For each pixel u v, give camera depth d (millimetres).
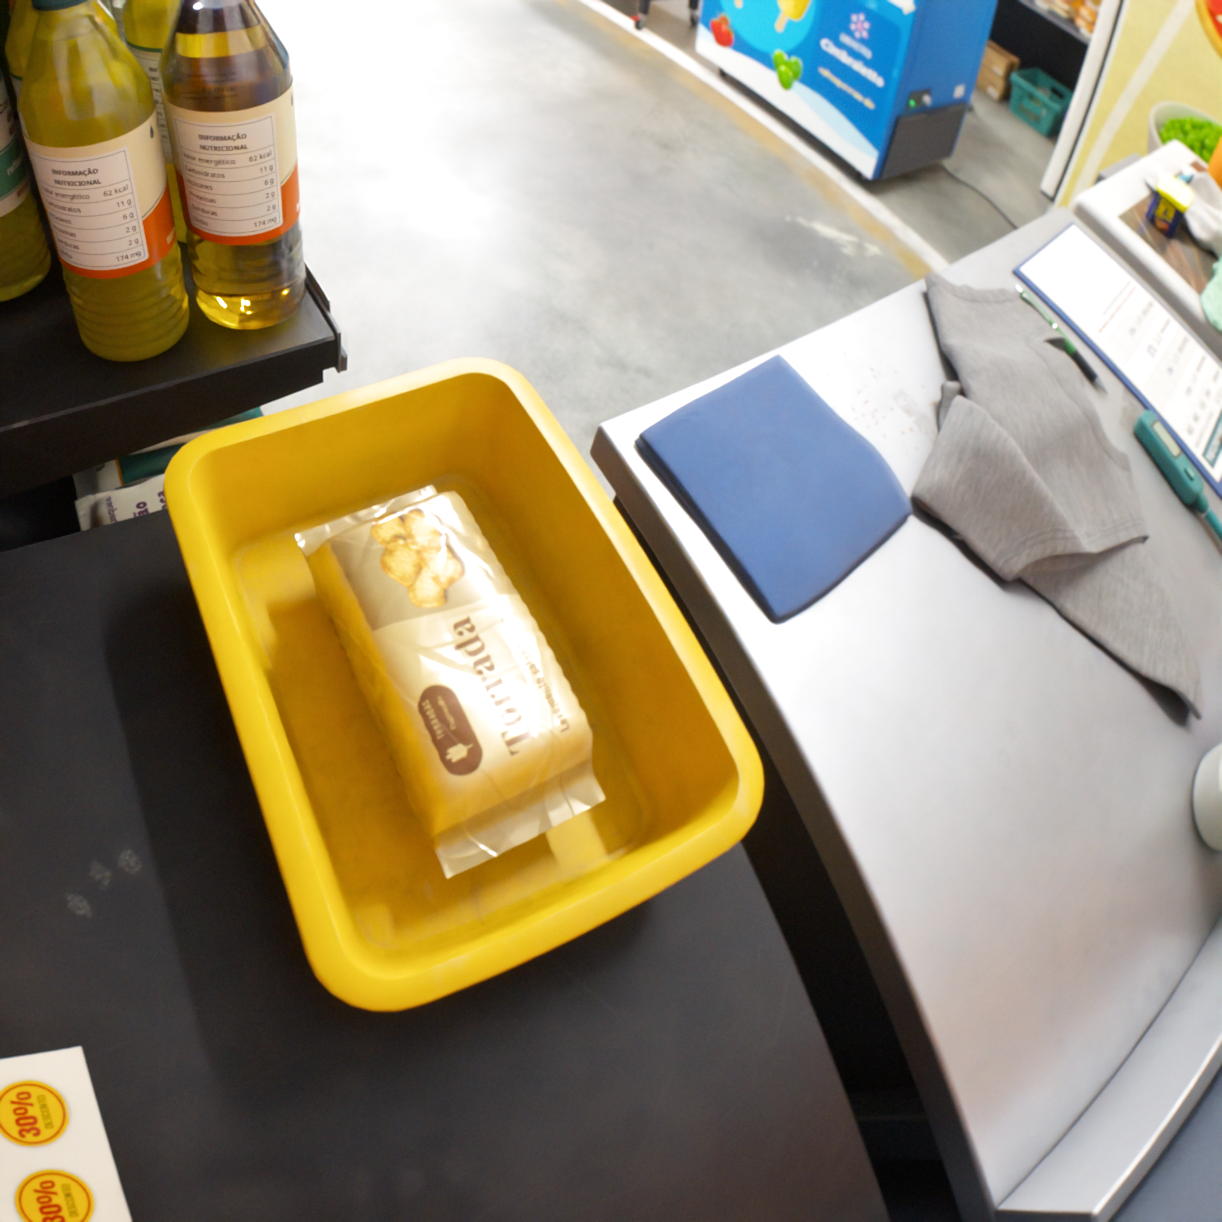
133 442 591
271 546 452
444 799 280
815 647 323
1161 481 268
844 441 389
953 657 281
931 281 454
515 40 2672
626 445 450
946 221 1633
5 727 403
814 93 1854
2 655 434
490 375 422
